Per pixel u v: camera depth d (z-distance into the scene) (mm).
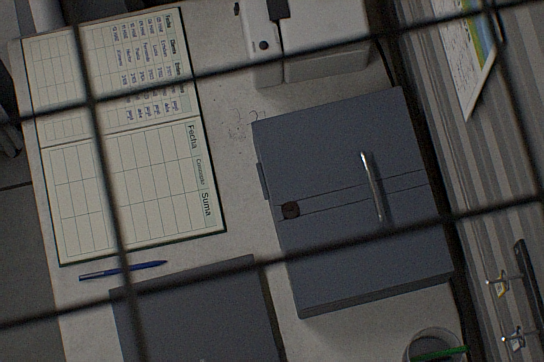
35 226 2831
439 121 1996
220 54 2144
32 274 2802
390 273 1952
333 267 1955
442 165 2020
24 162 2870
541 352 1634
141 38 2141
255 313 2002
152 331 1996
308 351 2012
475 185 1815
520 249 1583
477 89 1609
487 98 1613
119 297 315
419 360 1971
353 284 1948
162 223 2057
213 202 2065
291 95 2123
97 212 2063
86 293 2039
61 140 2095
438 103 1930
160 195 2069
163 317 2002
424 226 316
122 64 2129
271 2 2018
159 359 1985
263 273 2045
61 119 2105
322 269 1955
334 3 2020
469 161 1823
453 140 1880
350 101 2025
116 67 2127
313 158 2001
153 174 2078
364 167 1967
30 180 2859
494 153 1666
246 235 2062
